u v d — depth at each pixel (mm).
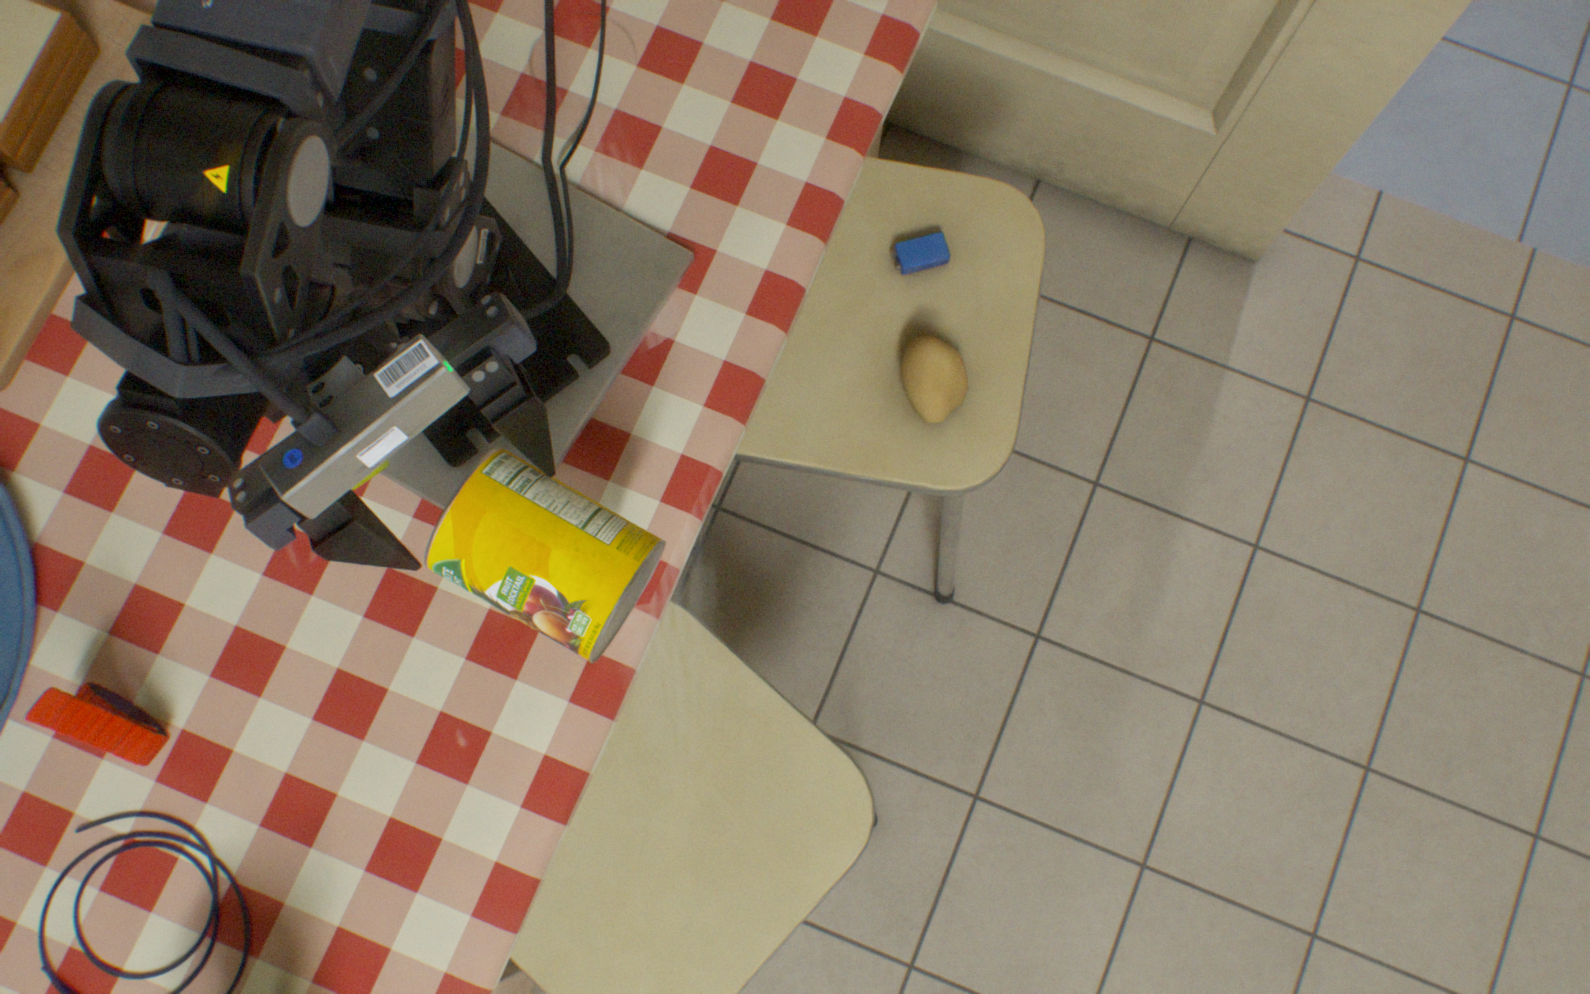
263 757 893
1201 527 1727
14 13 937
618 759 1196
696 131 997
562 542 743
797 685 1673
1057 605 1701
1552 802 1662
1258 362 1776
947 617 1695
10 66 929
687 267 966
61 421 940
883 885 1624
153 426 586
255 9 582
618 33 1013
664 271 960
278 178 560
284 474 622
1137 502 1732
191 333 565
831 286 1296
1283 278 1802
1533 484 1748
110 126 562
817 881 1177
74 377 947
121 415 585
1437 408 1768
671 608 1226
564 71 1005
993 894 1624
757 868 1178
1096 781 1655
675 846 1181
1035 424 1752
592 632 745
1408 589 1715
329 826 885
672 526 932
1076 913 1621
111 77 977
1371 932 1624
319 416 610
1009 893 1625
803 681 1674
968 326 1290
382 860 881
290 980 864
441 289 815
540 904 1168
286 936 870
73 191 561
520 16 1014
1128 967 1609
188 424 584
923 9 1026
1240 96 1488
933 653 1685
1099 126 1650
